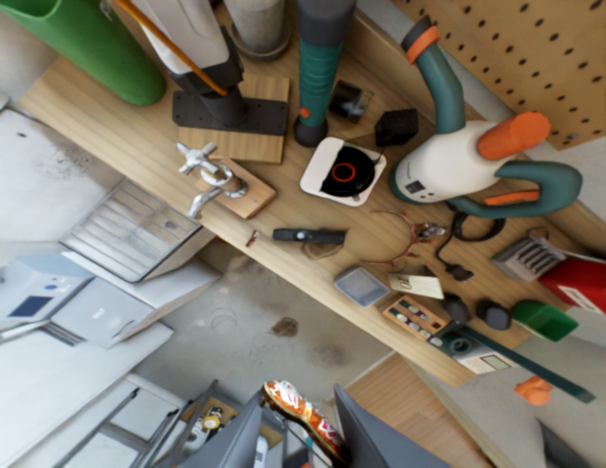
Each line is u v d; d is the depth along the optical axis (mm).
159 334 1172
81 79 299
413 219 346
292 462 1087
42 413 642
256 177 301
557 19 165
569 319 345
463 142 211
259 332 1311
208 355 1326
